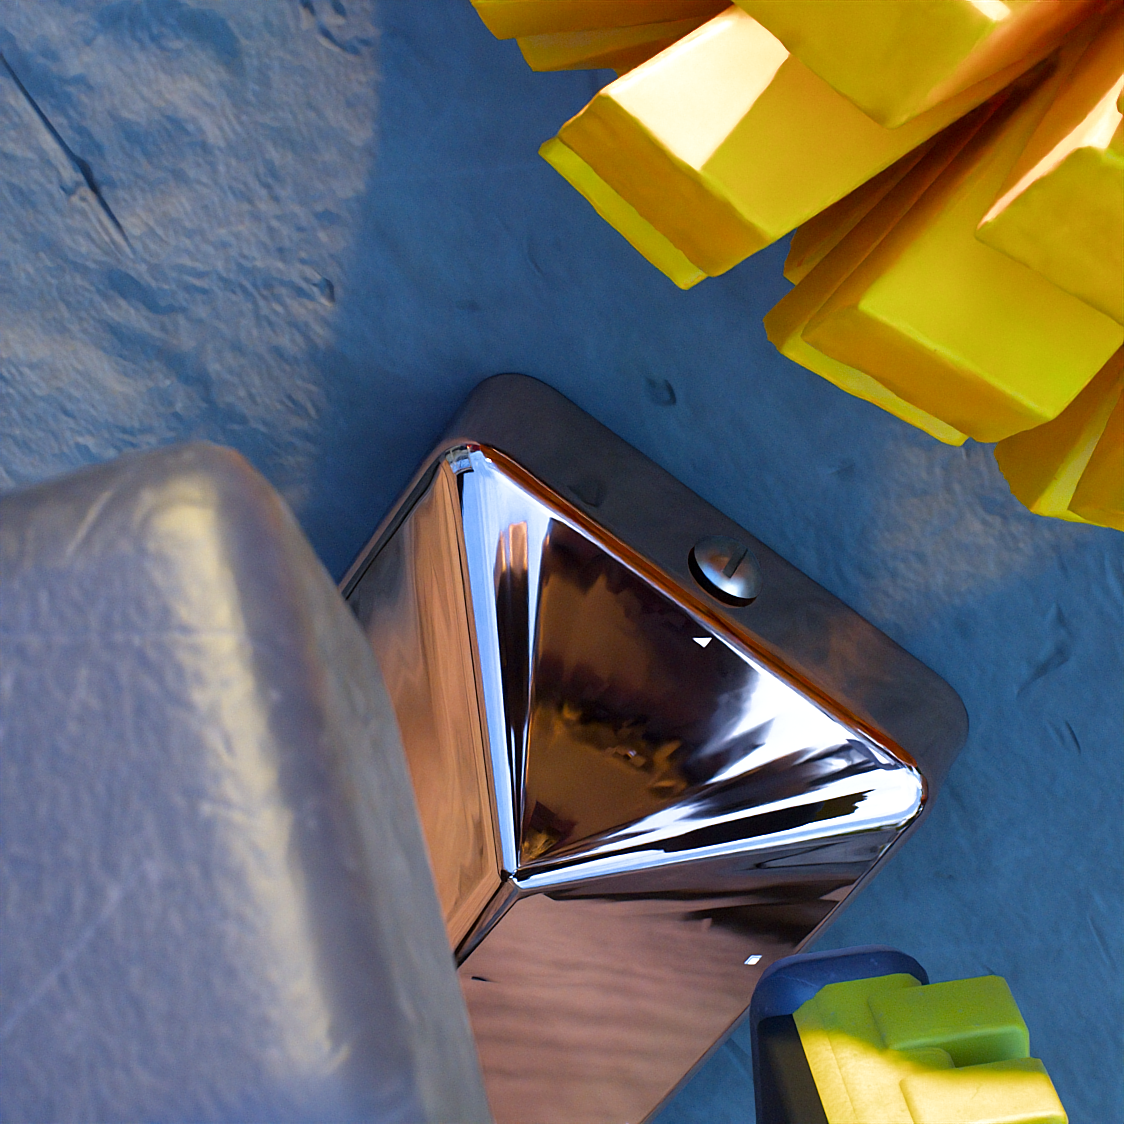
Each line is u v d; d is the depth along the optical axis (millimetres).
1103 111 178
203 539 91
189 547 91
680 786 262
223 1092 85
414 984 93
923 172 219
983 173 198
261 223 273
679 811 262
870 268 201
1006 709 272
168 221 276
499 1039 277
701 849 262
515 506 261
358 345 276
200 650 90
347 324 275
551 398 270
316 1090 85
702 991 276
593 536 261
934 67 178
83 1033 86
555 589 261
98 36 270
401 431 279
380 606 269
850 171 195
